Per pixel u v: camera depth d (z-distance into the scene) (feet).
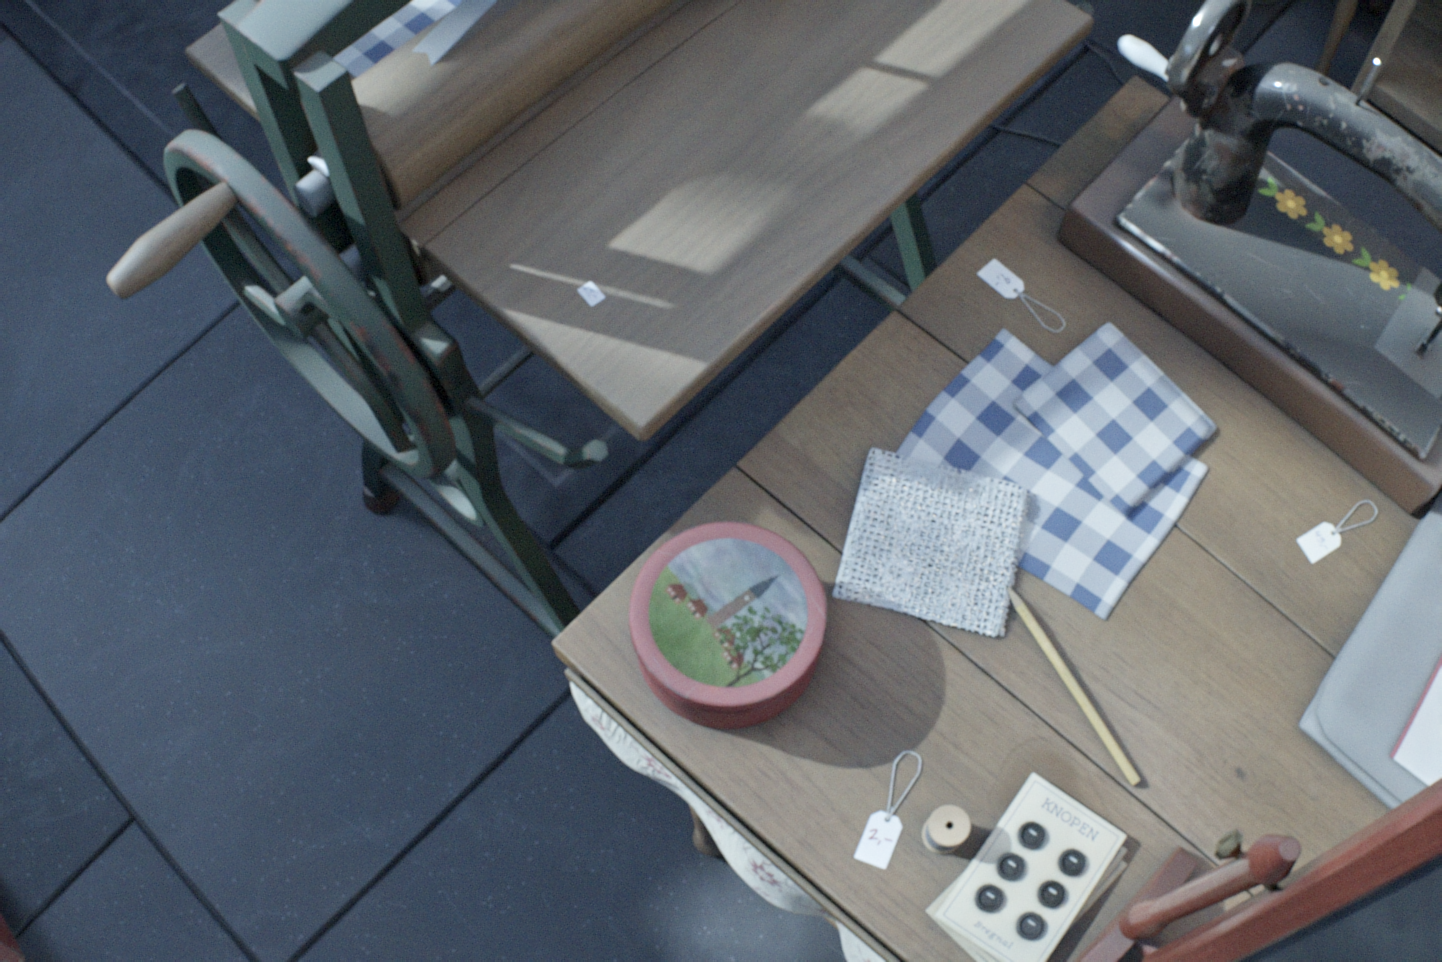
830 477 3.215
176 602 5.770
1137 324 3.399
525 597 5.006
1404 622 2.951
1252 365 3.243
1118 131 3.701
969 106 3.342
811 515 3.172
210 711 5.538
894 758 2.905
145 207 6.809
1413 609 2.965
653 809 5.340
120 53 7.383
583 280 3.112
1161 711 2.932
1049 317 3.411
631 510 5.939
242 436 6.146
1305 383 3.134
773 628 2.841
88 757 5.465
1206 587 3.065
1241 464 3.210
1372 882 1.684
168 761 5.434
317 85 2.532
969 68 3.405
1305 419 3.217
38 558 5.875
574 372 3.003
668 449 6.070
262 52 2.566
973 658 3.005
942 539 3.114
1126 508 3.140
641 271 3.120
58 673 5.614
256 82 2.792
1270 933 1.965
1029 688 2.968
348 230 3.368
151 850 5.252
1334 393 3.112
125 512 5.977
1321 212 3.322
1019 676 2.982
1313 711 2.872
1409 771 2.786
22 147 7.079
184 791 5.374
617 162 3.271
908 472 3.191
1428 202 2.701
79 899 5.144
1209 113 3.047
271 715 5.531
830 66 3.409
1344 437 3.139
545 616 4.970
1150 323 3.400
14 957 4.611
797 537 3.147
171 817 5.320
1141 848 2.790
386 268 3.107
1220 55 3.015
